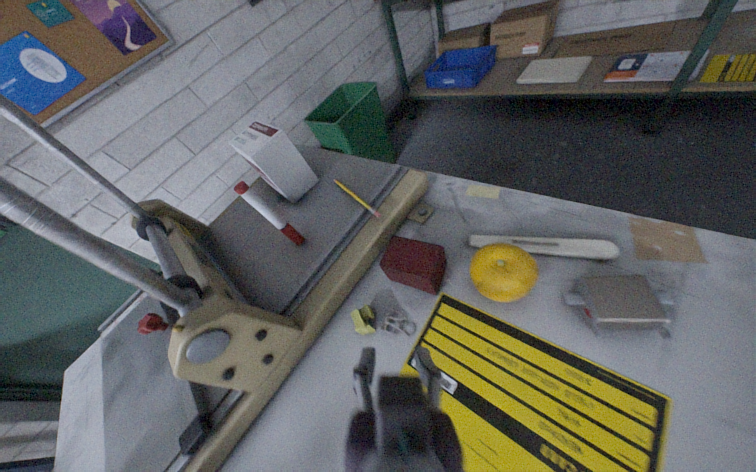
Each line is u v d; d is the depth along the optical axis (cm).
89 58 85.5
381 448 9.6
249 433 30.5
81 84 86.2
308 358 33.2
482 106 180.8
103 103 92.0
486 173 142.9
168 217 48.7
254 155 38.9
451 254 34.0
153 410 32.4
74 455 38.9
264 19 119.1
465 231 35.2
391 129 210.7
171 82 103.3
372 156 160.6
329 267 35.3
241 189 29.9
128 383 37.0
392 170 40.9
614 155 119.0
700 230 24.9
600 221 29.1
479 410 23.4
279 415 30.3
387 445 9.6
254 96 127.9
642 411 19.6
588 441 19.8
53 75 81.3
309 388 30.8
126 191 105.3
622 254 26.3
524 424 21.7
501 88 148.0
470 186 39.5
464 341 27.2
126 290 130.7
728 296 21.5
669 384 19.9
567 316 25.1
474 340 26.9
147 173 108.1
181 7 97.8
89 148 93.5
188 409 28.6
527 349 24.7
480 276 26.0
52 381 122.0
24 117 30.9
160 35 95.6
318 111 154.0
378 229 36.2
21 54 75.9
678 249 24.7
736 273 22.2
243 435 30.6
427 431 9.6
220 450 27.8
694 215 92.8
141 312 46.5
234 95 121.3
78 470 37.0
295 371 32.8
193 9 100.4
